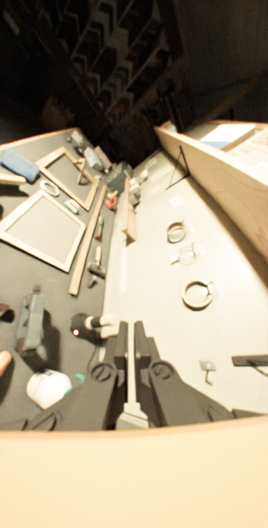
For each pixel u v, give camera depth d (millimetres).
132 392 359
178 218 605
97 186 1079
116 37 1525
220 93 1494
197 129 1035
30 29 1177
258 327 263
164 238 600
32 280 415
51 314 428
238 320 293
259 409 206
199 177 570
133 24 1448
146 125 2327
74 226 664
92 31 1478
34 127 1802
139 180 1207
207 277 393
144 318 464
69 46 1569
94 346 519
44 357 361
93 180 1017
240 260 353
